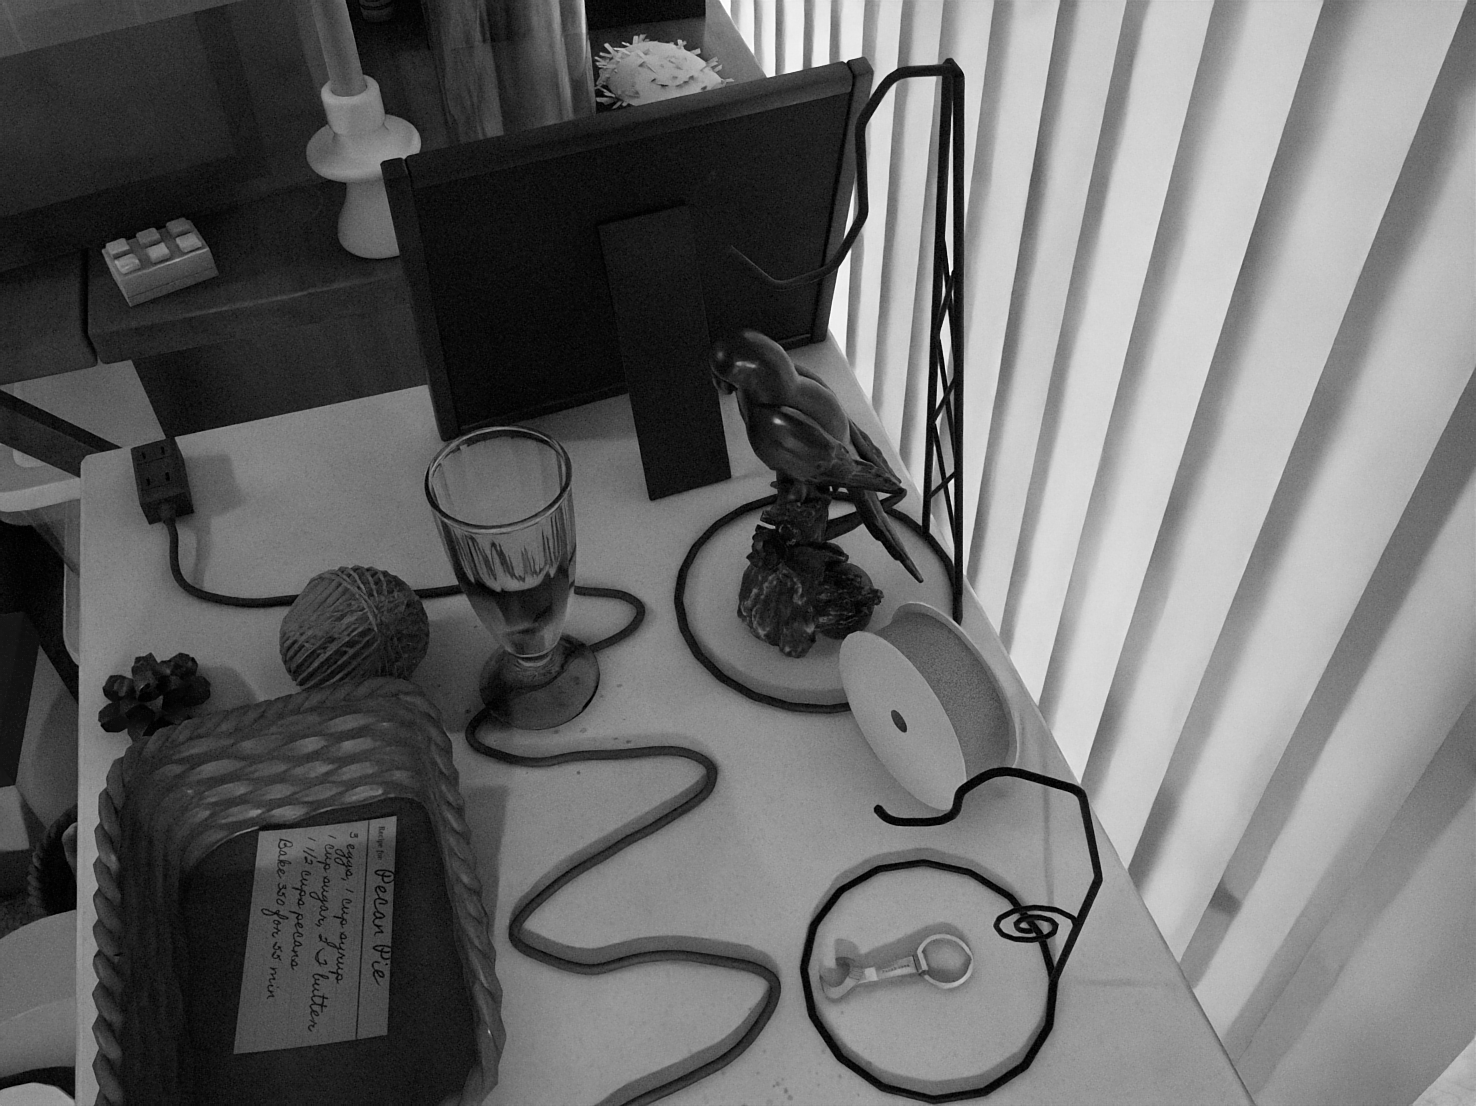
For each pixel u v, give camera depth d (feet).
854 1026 2.342
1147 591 2.918
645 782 2.665
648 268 2.915
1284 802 2.613
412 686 2.470
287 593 2.991
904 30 3.502
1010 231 3.253
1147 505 2.916
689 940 2.449
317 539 3.094
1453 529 2.009
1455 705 2.124
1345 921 2.485
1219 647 2.686
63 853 4.056
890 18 3.646
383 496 3.179
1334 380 2.164
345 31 3.035
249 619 2.945
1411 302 1.988
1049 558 3.453
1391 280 1.999
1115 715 3.232
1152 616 2.947
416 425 3.333
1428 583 2.092
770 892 2.508
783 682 2.816
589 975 2.409
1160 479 2.841
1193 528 2.714
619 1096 2.271
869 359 4.496
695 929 2.463
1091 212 2.779
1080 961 2.413
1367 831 2.426
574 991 2.391
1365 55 1.959
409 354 3.821
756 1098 2.266
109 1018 2.075
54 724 4.883
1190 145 2.392
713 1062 2.288
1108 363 2.937
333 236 3.455
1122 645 3.199
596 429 3.315
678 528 3.099
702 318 3.003
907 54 3.536
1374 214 2.047
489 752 2.696
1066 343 3.026
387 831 2.567
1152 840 3.200
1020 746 2.706
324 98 3.135
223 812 2.545
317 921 2.454
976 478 3.840
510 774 2.681
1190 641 2.873
